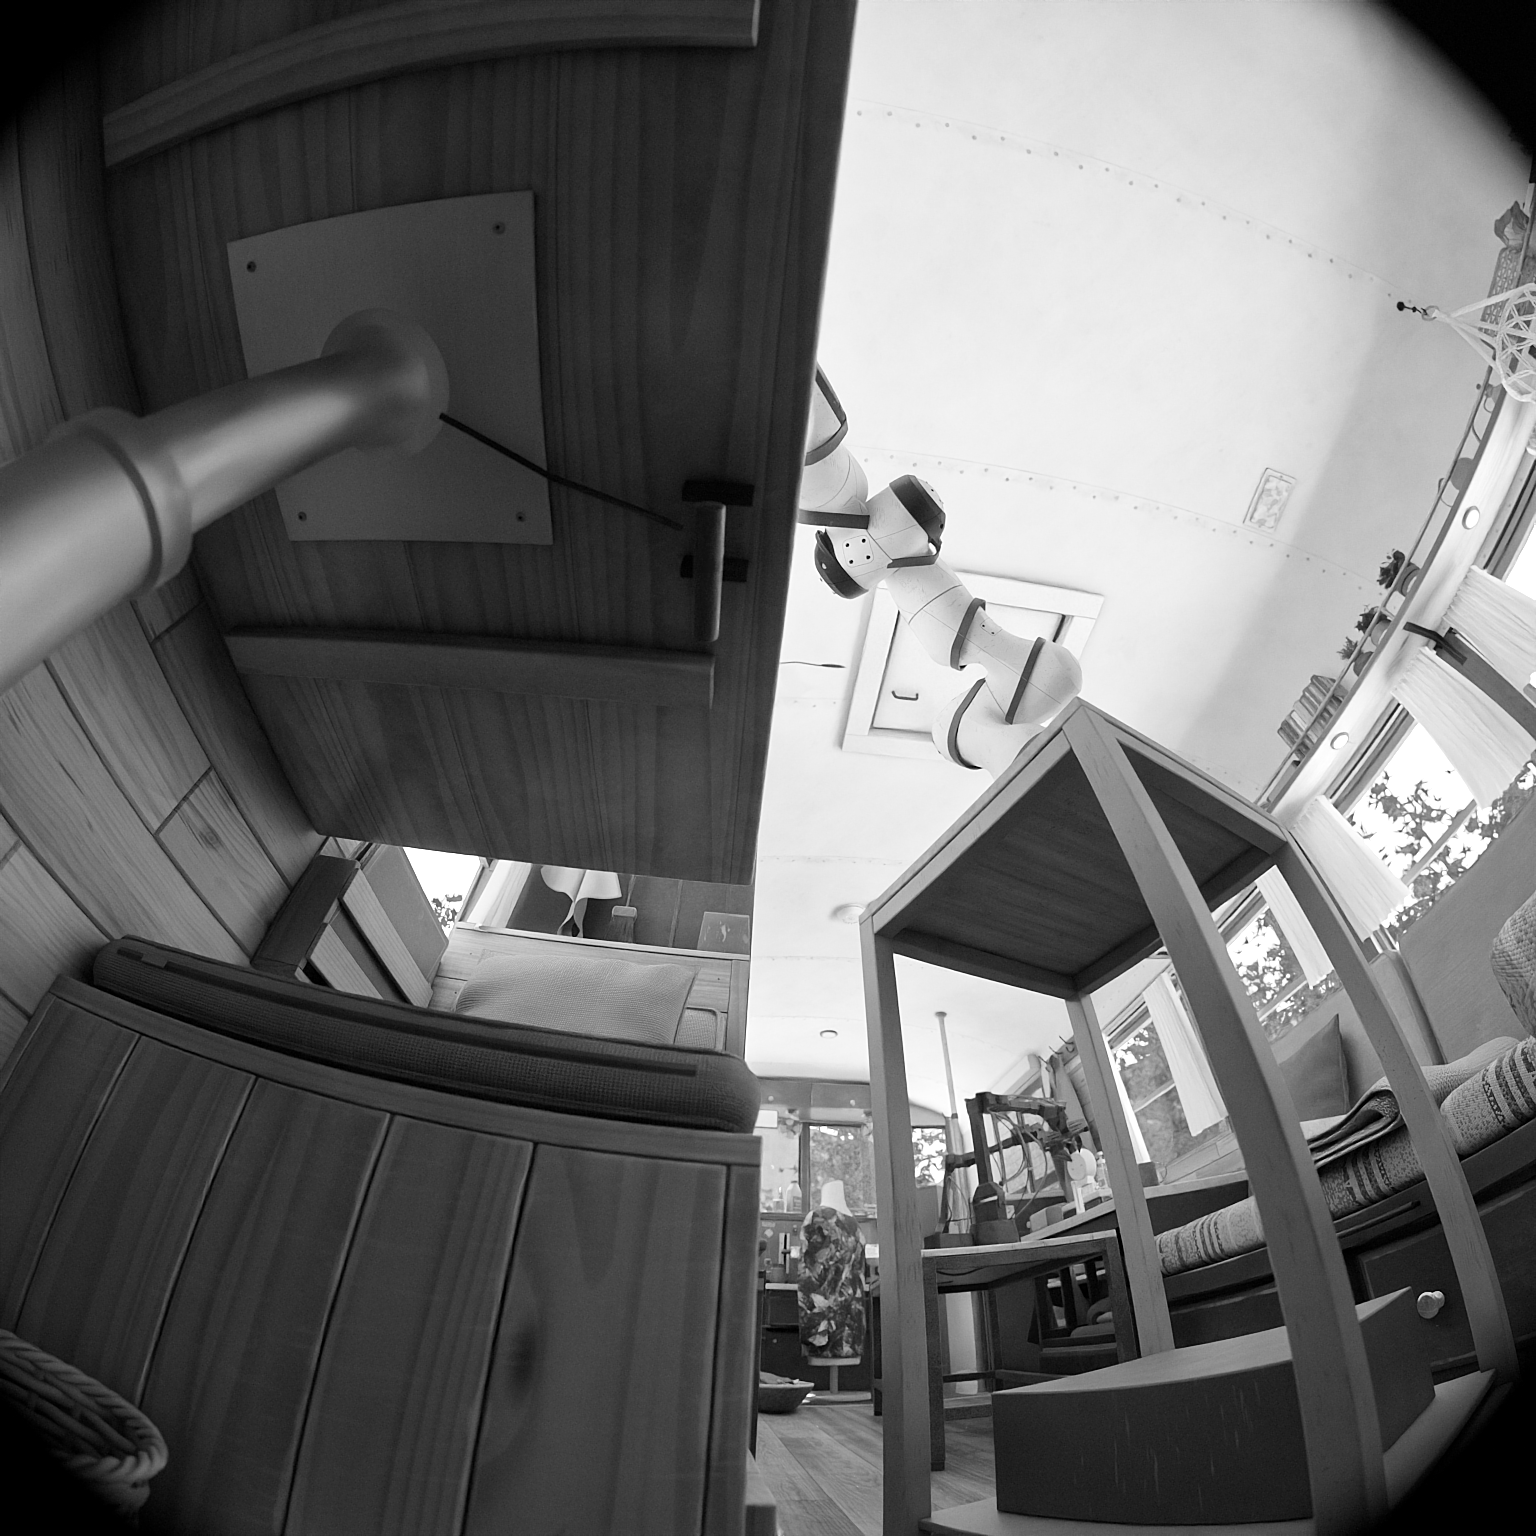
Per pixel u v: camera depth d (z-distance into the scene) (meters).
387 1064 0.321
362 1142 0.281
